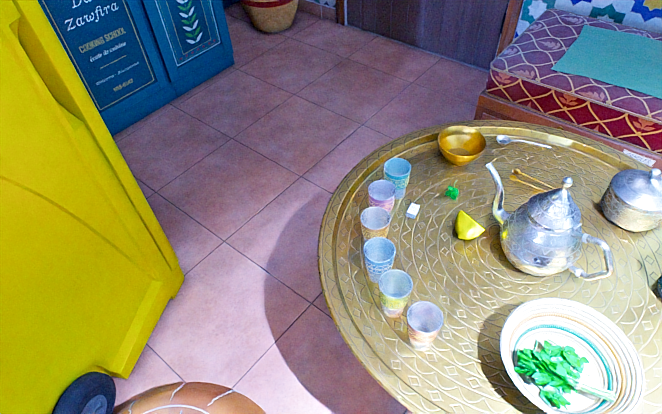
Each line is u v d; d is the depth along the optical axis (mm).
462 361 752
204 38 2130
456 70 2223
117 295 1187
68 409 1022
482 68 2223
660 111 1248
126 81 1919
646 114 1251
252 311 1383
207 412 889
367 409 1172
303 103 2101
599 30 1545
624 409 631
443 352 764
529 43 1523
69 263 1004
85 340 1091
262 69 2321
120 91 1918
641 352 746
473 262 883
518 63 1441
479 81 2149
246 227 1611
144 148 1940
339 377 1233
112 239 1108
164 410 895
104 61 1806
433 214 971
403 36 2392
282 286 1438
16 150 814
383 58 2333
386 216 892
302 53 2409
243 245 1557
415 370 746
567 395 699
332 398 1196
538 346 754
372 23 2470
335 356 1273
